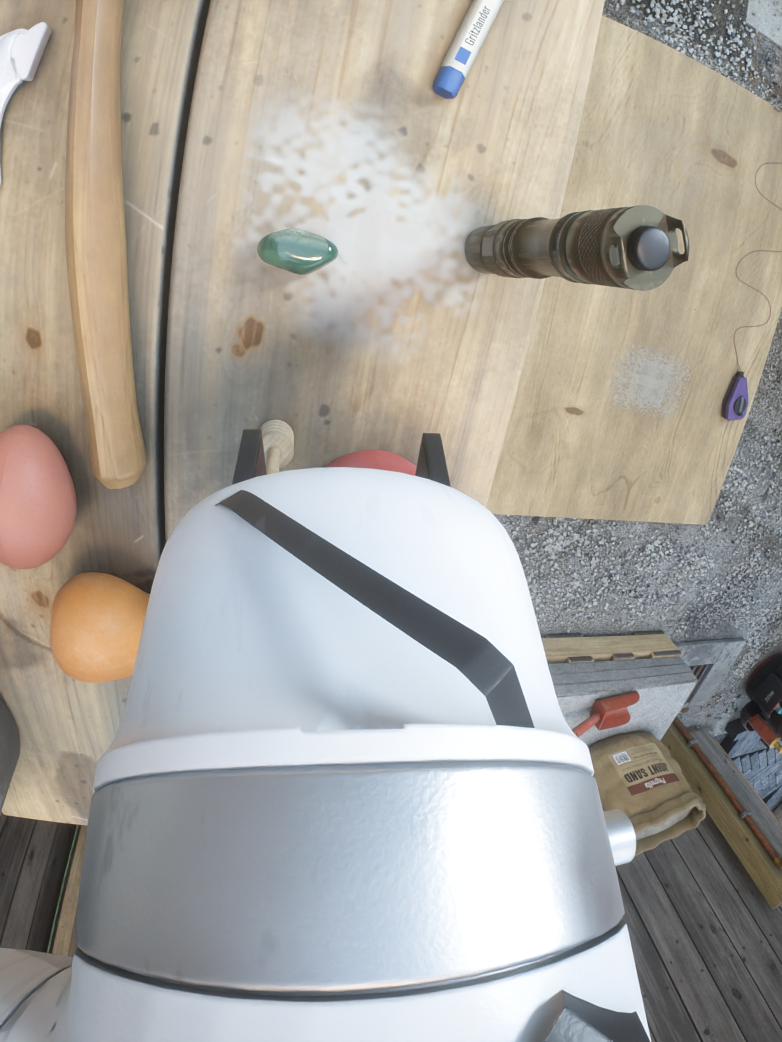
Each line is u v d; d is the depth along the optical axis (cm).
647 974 103.7
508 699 5.2
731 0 77.7
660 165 95.0
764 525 154.7
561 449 123.7
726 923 117.2
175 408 26.0
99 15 13.9
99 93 15.6
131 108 18.7
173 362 24.9
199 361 25.2
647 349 115.6
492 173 23.5
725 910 121.4
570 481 128.5
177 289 23.3
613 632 160.5
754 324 117.8
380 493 8.5
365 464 25.3
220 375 25.7
